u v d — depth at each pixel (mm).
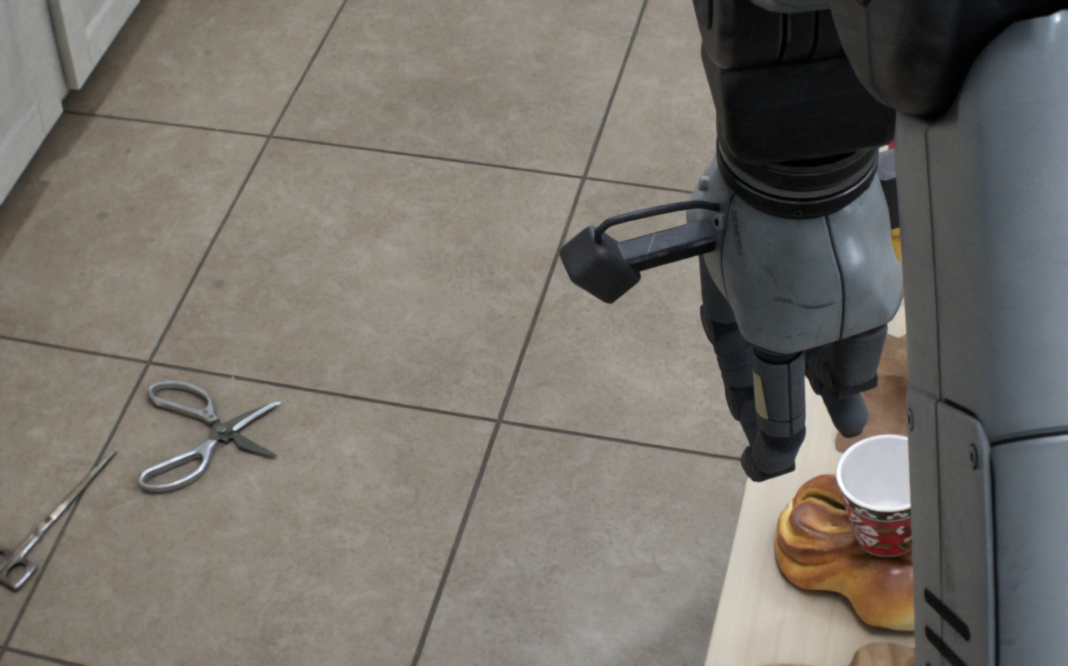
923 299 321
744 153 633
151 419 2253
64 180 2586
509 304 2379
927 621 329
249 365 2315
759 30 582
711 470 2172
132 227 2508
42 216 2532
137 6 2889
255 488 2171
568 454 2196
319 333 2352
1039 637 280
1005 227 277
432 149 2605
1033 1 271
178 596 2058
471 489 2162
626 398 2258
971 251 286
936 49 280
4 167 2371
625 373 2287
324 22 2834
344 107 2680
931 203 309
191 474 2174
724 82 621
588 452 2198
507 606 2040
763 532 1341
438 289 2403
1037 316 275
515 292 2395
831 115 625
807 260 671
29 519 2142
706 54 648
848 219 672
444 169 2573
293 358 2321
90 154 2625
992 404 284
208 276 2433
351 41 2796
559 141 2610
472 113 2660
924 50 281
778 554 1312
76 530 2129
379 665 1987
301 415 2252
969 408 295
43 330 2370
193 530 2127
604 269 684
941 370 312
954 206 294
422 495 2157
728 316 767
